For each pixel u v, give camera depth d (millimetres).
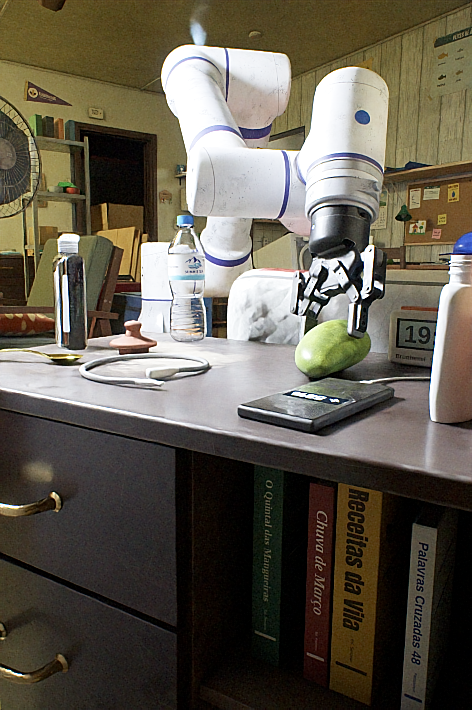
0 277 4904
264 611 539
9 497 584
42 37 4508
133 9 3995
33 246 3775
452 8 3923
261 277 925
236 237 1552
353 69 697
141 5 3932
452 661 551
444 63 4038
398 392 550
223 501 527
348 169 662
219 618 541
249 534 582
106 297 2373
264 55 1216
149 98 5865
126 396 519
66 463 530
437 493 336
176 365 681
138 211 4008
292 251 3719
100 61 5022
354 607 488
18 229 5281
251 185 773
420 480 341
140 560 495
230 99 1223
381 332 828
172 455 460
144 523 487
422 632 459
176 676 491
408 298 803
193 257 857
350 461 363
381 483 354
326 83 712
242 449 406
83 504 525
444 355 431
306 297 692
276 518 518
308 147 733
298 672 533
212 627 530
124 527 500
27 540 577
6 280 4835
